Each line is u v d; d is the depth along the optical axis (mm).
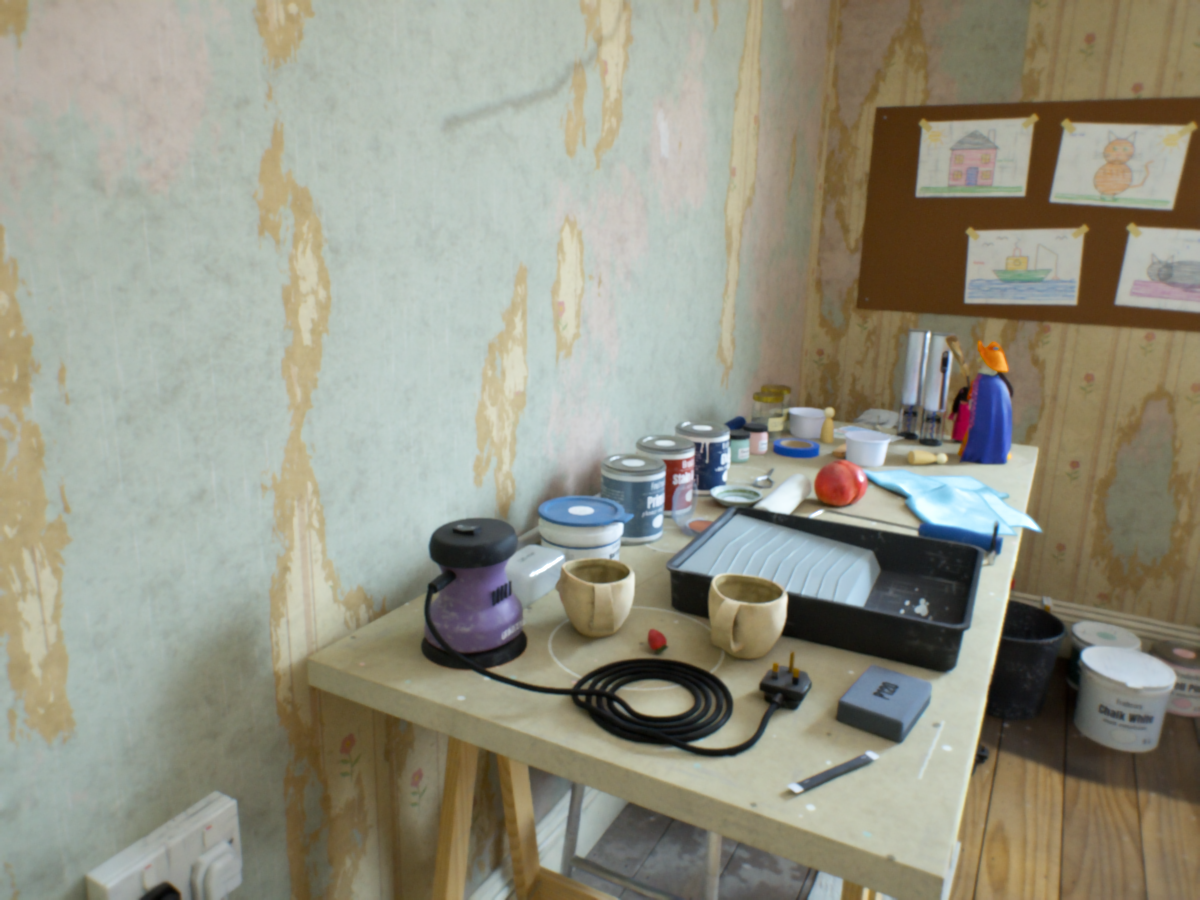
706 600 1133
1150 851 1892
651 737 864
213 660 936
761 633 1007
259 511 963
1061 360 2580
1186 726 2377
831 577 1198
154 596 862
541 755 873
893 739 879
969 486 1756
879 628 1037
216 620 932
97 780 835
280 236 936
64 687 793
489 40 1202
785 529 1351
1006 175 2542
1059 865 1844
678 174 1809
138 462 827
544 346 1440
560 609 1157
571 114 1413
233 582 945
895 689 932
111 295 781
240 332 908
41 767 785
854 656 1052
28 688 764
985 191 2576
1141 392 2501
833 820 761
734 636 1014
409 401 1159
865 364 2852
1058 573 2706
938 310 2706
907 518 1556
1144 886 1792
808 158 2609
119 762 853
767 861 1831
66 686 795
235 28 853
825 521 1337
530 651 1043
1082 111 2423
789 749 863
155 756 889
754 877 1785
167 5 789
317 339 1002
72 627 792
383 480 1136
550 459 1509
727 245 2116
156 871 868
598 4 1439
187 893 906
